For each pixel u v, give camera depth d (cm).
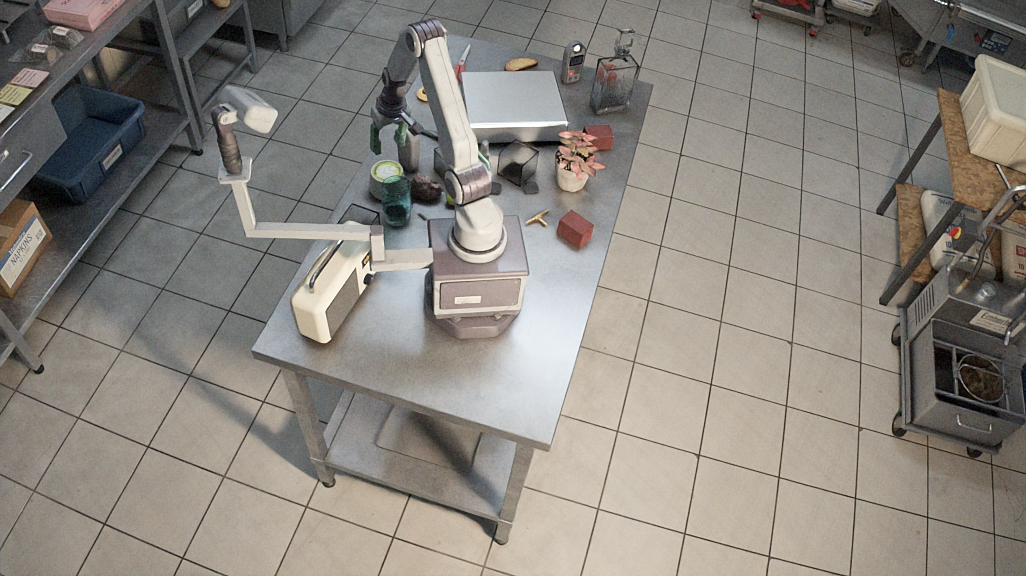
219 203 303.9
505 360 167.3
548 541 233.3
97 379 251.2
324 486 236.9
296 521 229.6
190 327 267.7
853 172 350.9
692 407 266.5
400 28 385.3
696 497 246.0
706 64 390.4
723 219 323.0
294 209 305.3
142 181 307.8
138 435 240.8
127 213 296.8
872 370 282.4
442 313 164.0
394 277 178.1
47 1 237.1
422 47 136.6
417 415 229.1
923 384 249.6
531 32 392.5
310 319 156.1
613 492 244.9
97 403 245.8
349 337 167.3
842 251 318.7
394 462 219.6
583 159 196.5
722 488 248.6
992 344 257.5
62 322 263.5
